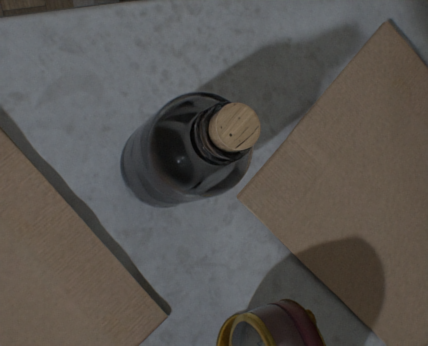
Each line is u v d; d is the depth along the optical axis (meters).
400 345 0.321
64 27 0.287
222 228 0.300
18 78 0.278
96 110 0.287
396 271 0.324
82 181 0.281
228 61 0.310
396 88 0.333
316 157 0.314
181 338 0.288
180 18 0.305
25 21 0.281
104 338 0.274
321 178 0.314
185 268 0.292
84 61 0.288
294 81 0.321
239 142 0.198
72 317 0.270
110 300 0.276
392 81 0.332
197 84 0.304
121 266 0.278
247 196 0.300
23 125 0.276
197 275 0.293
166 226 0.291
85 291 0.272
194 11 0.308
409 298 0.325
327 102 0.318
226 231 0.300
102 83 0.289
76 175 0.281
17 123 0.275
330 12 0.332
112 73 0.291
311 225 0.310
